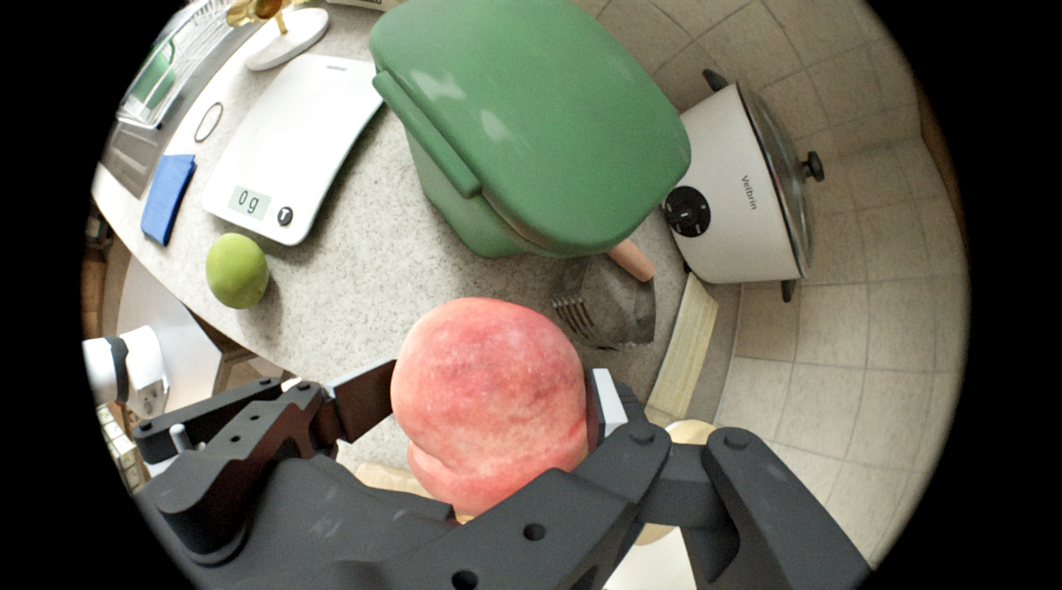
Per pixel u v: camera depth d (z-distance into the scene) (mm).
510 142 79
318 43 157
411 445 80
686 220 275
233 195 126
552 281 263
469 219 149
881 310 135
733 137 188
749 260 240
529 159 81
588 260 234
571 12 98
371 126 197
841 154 205
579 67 94
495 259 241
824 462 153
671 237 341
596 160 92
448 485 64
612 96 100
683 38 234
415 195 215
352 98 172
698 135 230
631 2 209
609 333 288
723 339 398
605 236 91
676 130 119
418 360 69
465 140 73
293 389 53
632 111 104
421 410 63
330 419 58
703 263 305
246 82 119
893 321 108
